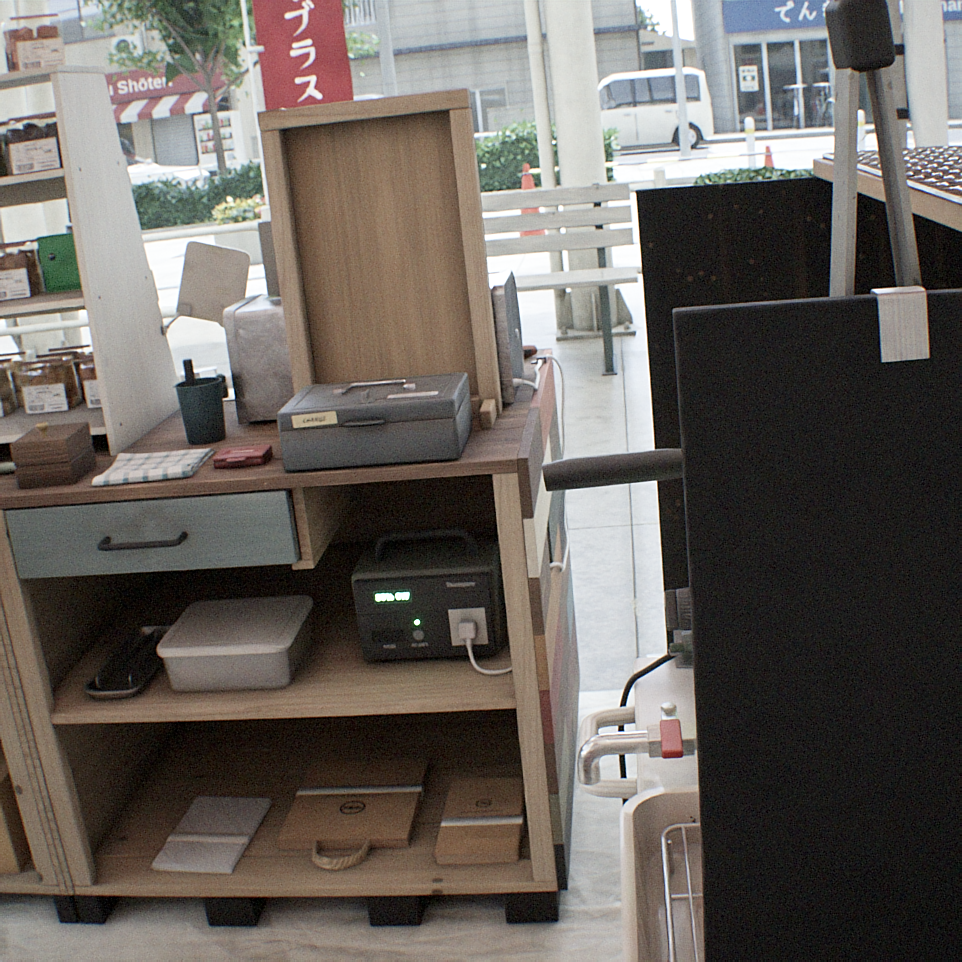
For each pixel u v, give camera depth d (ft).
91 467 6.344
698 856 2.835
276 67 20.269
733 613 1.642
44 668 6.365
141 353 7.007
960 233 3.443
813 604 1.628
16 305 6.432
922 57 7.112
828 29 1.596
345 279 6.514
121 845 7.052
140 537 6.020
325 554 8.400
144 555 6.045
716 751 1.702
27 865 6.902
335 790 7.343
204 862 6.755
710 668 1.667
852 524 1.592
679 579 3.819
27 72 6.040
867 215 3.457
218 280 7.432
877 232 3.468
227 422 7.057
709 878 1.761
